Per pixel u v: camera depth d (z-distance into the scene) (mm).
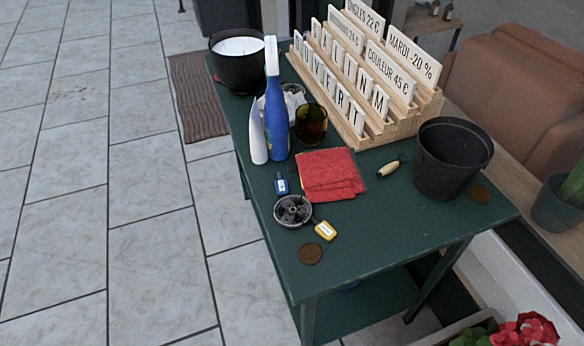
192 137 1979
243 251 1483
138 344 1225
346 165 758
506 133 1310
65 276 1405
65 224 1580
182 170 1813
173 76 2419
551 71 1181
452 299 1128
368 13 959
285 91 981
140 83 2384
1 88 2355
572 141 1153
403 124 816
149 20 3082
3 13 3223
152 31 2930
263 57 892
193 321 1282
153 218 1603
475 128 699
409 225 683
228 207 1646
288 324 1273
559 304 898
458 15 3120
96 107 2195
